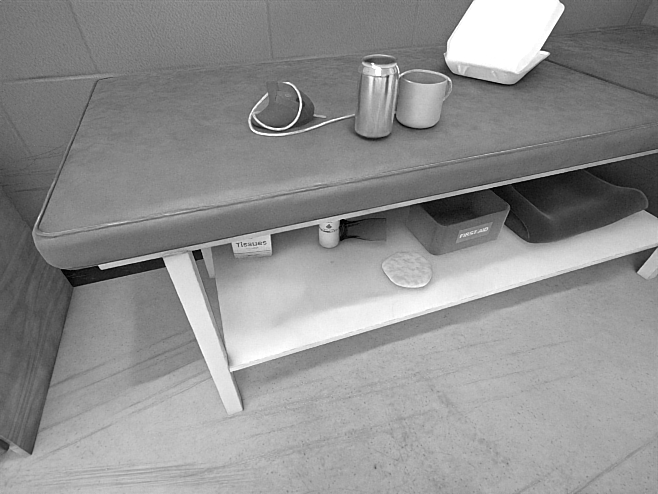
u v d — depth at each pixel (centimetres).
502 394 99.8
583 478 84.9
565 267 106.2
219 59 98.8
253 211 50.9
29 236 108.0
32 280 104.4
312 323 91.0
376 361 107.1
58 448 89.5
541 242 111.3
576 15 126.3
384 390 100.5
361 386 101.3
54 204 48.5
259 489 82.9
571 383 102.3
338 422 94.0
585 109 71.8
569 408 97.0
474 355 108.7
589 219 116.7
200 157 57.4
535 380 102.9
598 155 68.4
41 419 94.7
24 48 84.5
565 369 105.5
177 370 104.9
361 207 57.3
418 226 112.2
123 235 46.8
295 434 91.8
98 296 125.8
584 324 117.4
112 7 84.9
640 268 133.1
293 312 93.6
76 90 92.8
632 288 129.0
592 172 166.6
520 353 109.3
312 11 98.8
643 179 147.5
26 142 96.5
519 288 128.9
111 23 86.7
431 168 57.6
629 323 117.7
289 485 83.5
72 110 95.2
